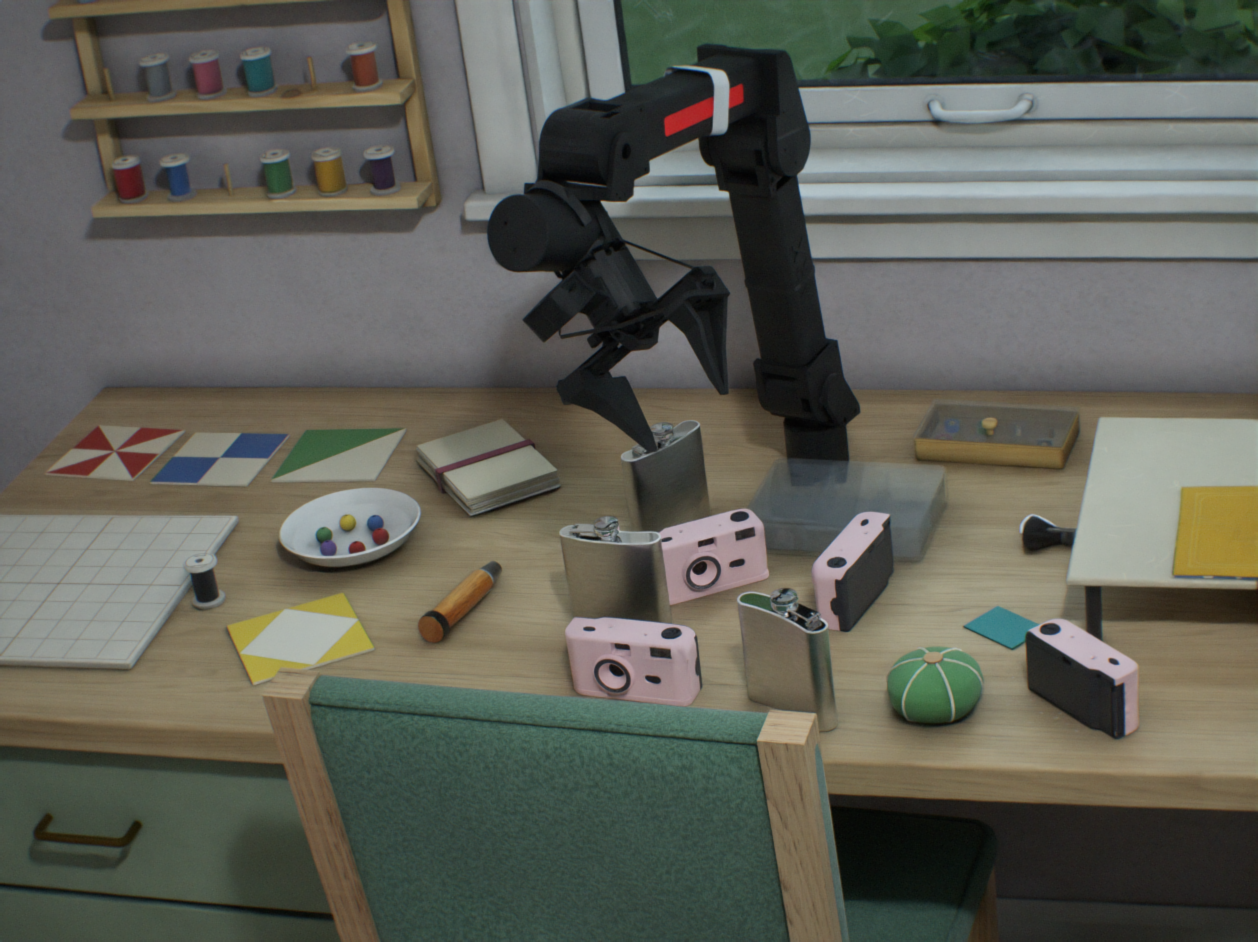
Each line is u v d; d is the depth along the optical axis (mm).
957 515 2254
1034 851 2757
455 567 2280
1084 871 2753
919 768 1906
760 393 2294
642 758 1711
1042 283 2413
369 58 2422
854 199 2378
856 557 2088
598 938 1846
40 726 2127
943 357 2481
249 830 2152
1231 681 1951
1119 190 2311
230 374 2716
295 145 2551
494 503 2370
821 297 2483
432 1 2430
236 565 2335
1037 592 2114
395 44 2442
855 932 2146
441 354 2632
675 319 1889
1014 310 2435
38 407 2809
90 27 2526
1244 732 1884
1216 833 2682
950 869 2215
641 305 1925
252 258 2633
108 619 2252
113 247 2672
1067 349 2441
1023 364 2462
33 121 2618
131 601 2279
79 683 2168
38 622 2263
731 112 2069
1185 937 2749
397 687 1781
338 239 2594
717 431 2470
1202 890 2725
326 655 2156
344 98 2435
